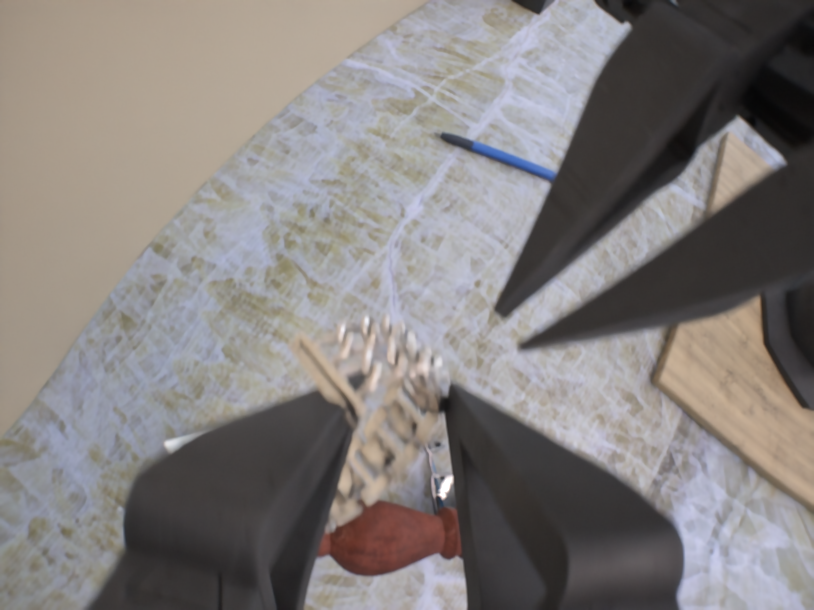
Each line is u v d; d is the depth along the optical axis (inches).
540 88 17.02
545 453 3.00
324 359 3.82
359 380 4.36
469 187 14.92
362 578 10.92
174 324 12.26
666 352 13.84
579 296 14.30
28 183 7.19
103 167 8.93
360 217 14.04
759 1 2.59
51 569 9.58
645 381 13.76
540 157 15.80
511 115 16.24
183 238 13.06
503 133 15.88
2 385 9.37
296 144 14.56
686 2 2.81
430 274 13.79
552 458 2.92
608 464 12.77
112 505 10.38
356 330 4.20
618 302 3.17
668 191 16.47
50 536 9.80
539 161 15.73
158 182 11.39
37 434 10.54
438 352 13.12
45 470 10.29
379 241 13.88
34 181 7.28
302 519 3.32
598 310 3.29
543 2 18.02
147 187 11.06
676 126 2.93
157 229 12.74
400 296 13.46
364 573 8.64
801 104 3.17
